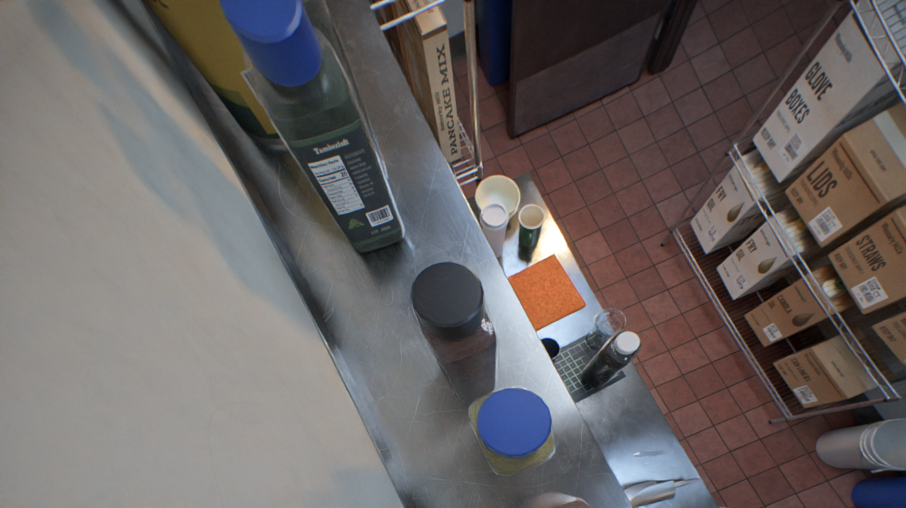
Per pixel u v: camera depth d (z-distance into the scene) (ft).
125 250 0.618
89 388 0.432
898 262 4.226
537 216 3.478
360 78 1.655
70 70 0.793
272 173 1.608
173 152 1.021
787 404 6.494
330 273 1.559
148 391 0.500
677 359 6.599
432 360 1.514
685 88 7.178
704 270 6.790
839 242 5.566
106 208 0.637
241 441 0.621
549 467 1.460
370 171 1.232
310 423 0.911
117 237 0.619
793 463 6.377
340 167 1.185
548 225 3.676
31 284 0.445
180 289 0.694
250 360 0.791
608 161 7.041
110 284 0.547
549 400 1.492
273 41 0.907
